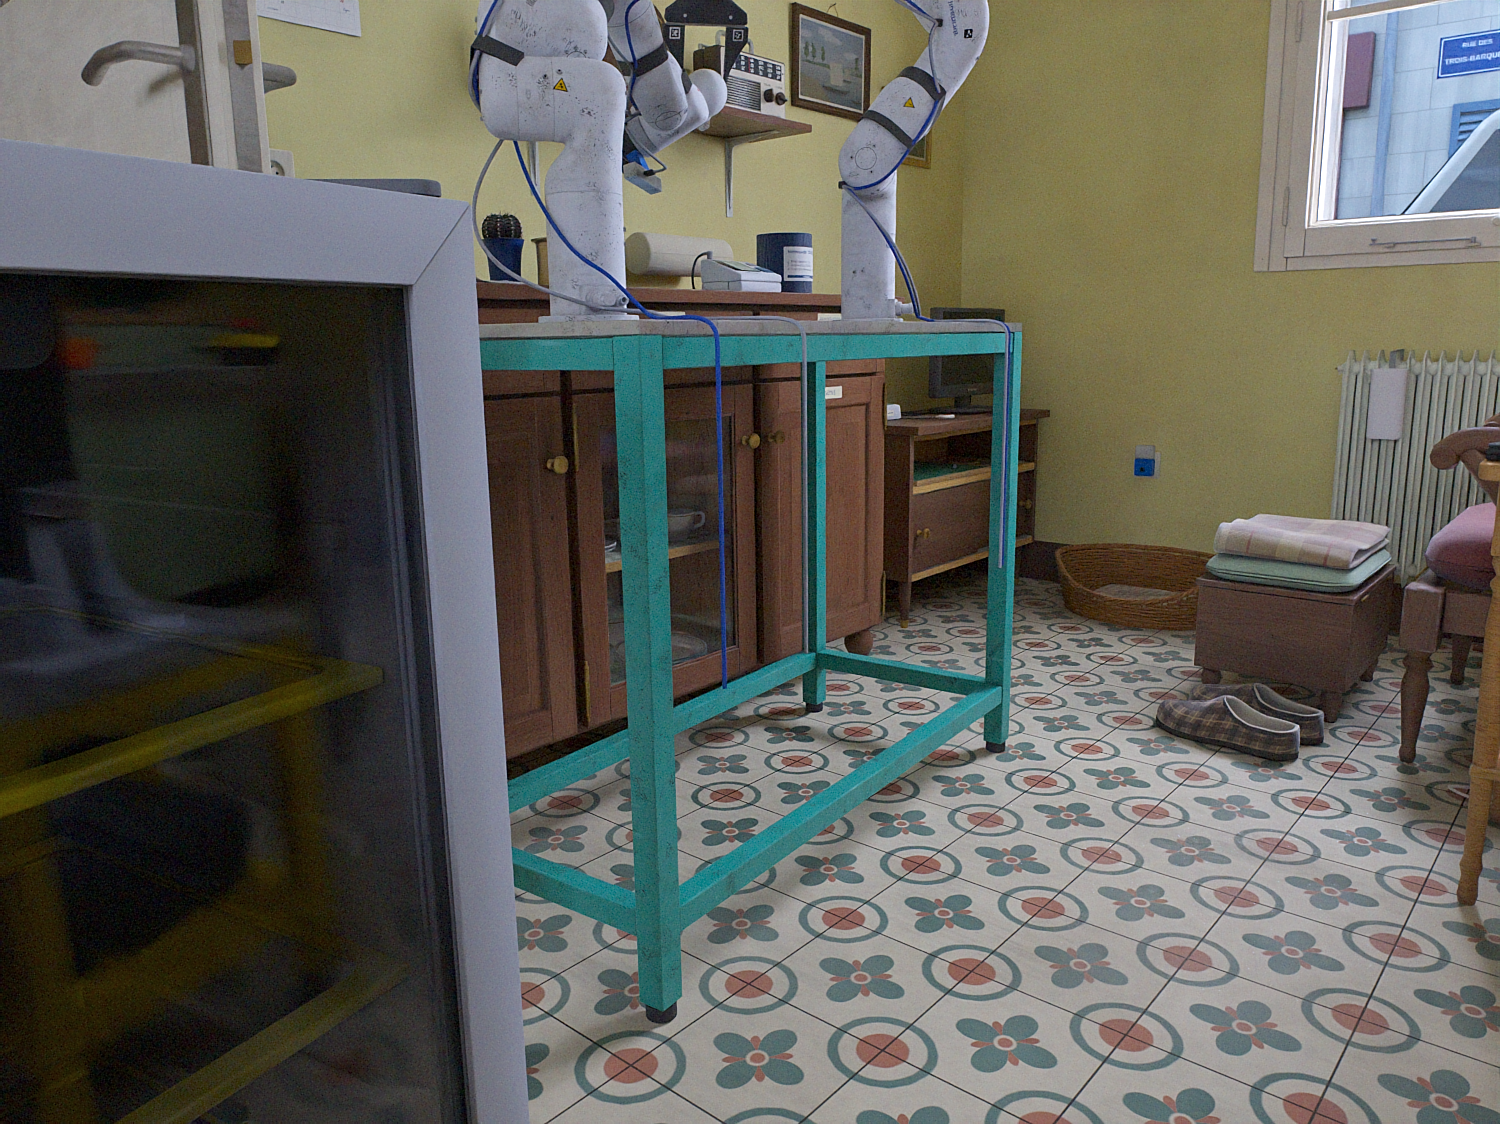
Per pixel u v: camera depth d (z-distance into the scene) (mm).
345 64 1873
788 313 2186
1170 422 3143
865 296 1863
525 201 2193
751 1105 1118
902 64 3129
